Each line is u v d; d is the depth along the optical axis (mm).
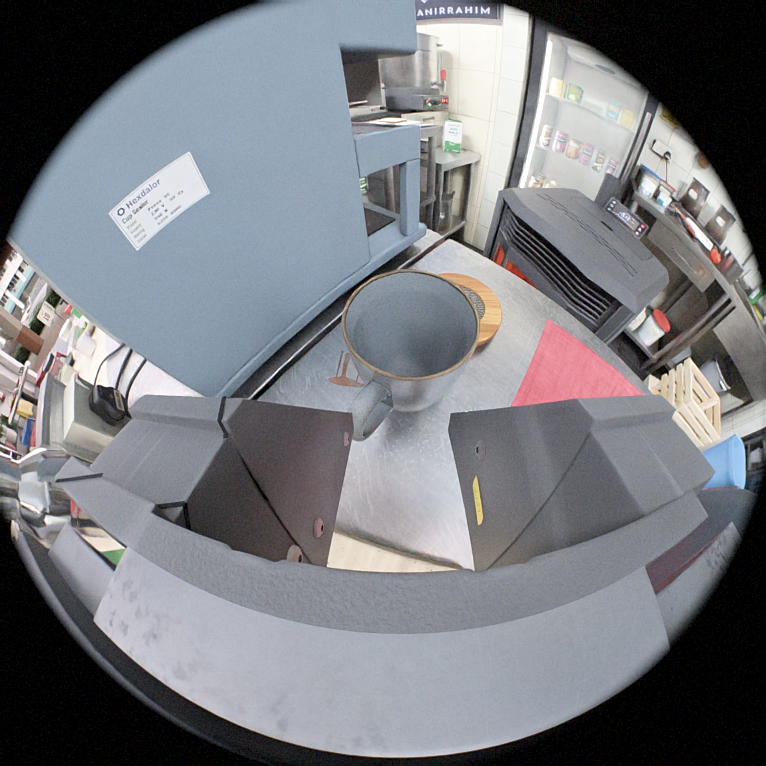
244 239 145
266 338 227
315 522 58
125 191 59
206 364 186
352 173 166
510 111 621
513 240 656
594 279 443
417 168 207
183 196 90
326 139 126
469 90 631
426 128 631
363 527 190
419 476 205
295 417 51
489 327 237
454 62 505
